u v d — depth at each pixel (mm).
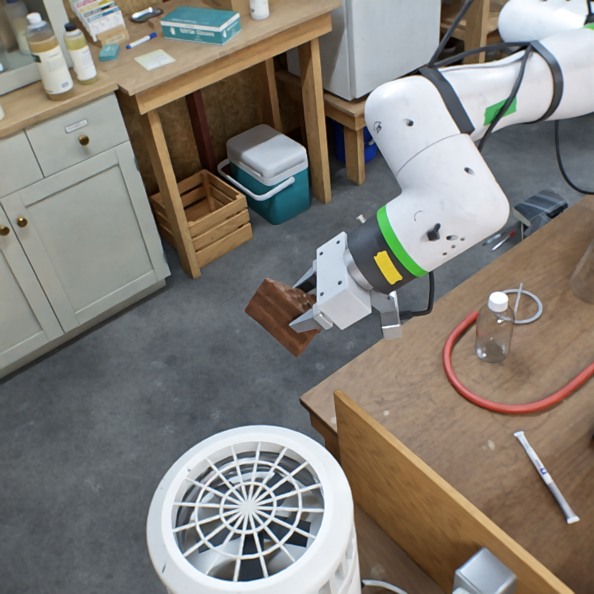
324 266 944
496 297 1148
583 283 1341
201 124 3036
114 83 2147
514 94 900
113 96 2178
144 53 2323
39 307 2400
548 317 1286
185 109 3051
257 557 749
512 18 1163
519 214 2747
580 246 1418
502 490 1043
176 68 2214
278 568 781
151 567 1944
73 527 2059
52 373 2518
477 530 836
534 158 3190
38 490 2164
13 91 2165
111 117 2210
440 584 1026
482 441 1108
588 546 969
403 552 1072
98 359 2545
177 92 2281
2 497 2159
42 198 2201
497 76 900
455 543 907
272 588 687
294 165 2883
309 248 2884
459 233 829
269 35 2361
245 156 2898
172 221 2652
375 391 1202
